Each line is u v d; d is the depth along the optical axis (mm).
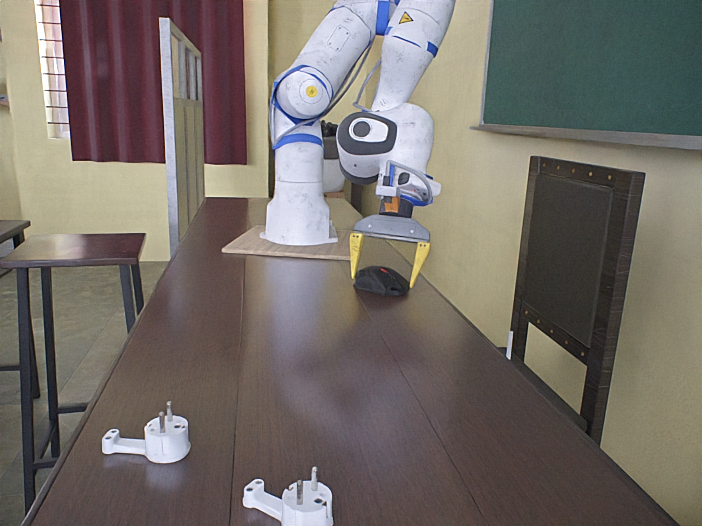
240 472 492
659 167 1402
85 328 3172
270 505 440
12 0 3980
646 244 1450
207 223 1554
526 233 1769
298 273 1106
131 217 4491
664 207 1386
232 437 544
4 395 2417
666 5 1348
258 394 628
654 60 1390
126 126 4186
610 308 1355
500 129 2096
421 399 631
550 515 453
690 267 1304
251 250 1236
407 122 1047
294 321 851
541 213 1668
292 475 491
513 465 517
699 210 1277
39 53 4091
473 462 519
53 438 1968
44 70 4178
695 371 1292
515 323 1849
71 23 4010
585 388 1459
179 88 2407
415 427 574
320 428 565
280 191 1294
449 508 457
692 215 1297
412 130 1041
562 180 1555
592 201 1416
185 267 1117
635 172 1273
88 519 429
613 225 1340
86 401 2394
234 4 4152
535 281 1707
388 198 980
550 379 1928
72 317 3328
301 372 685
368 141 1029
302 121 1281
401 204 1030
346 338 795
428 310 923
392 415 595
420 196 1040
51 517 430
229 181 4543
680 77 1306
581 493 481
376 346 771
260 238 1354
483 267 2485
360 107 1121
